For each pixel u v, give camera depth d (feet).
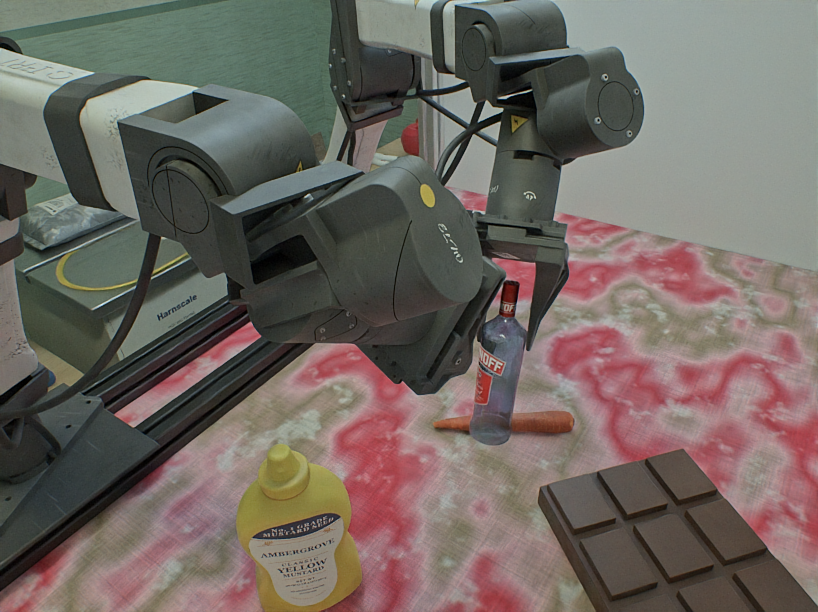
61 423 2.270
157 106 0.956
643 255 3.473
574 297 3.149
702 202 3.418
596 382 2.609
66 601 1.882
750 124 3.089
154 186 0.905
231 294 1.033
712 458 2.243
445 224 0.903
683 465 2.072
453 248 0.903
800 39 2.800
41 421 2.107
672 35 3.089
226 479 2.253
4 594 1.910
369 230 0.876
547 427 2.327
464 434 2.391
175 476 2.274
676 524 1.884
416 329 1.206
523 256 1.694
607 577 1.750
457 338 1.271
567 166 3.777
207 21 6.293
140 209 0.978
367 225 0.873
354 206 0.864
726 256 3.427
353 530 2.051
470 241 0.952
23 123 1.026
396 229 0.845
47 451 2.105
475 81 1.594
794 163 3.063
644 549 1.851
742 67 2.985
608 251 3.526
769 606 1.662
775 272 3.270
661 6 3.053
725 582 1.723
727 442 2.304
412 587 1.875
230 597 1.872
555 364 2.717
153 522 2.109
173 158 0.900
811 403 2.455
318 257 0.913
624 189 3.640
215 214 0.868
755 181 3.208
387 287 0.874
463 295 0.897
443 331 1.224
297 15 7.236
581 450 2.300
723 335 2.840
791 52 2.844
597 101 1.362
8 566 1.931
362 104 2.260
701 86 3.130
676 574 1.749
